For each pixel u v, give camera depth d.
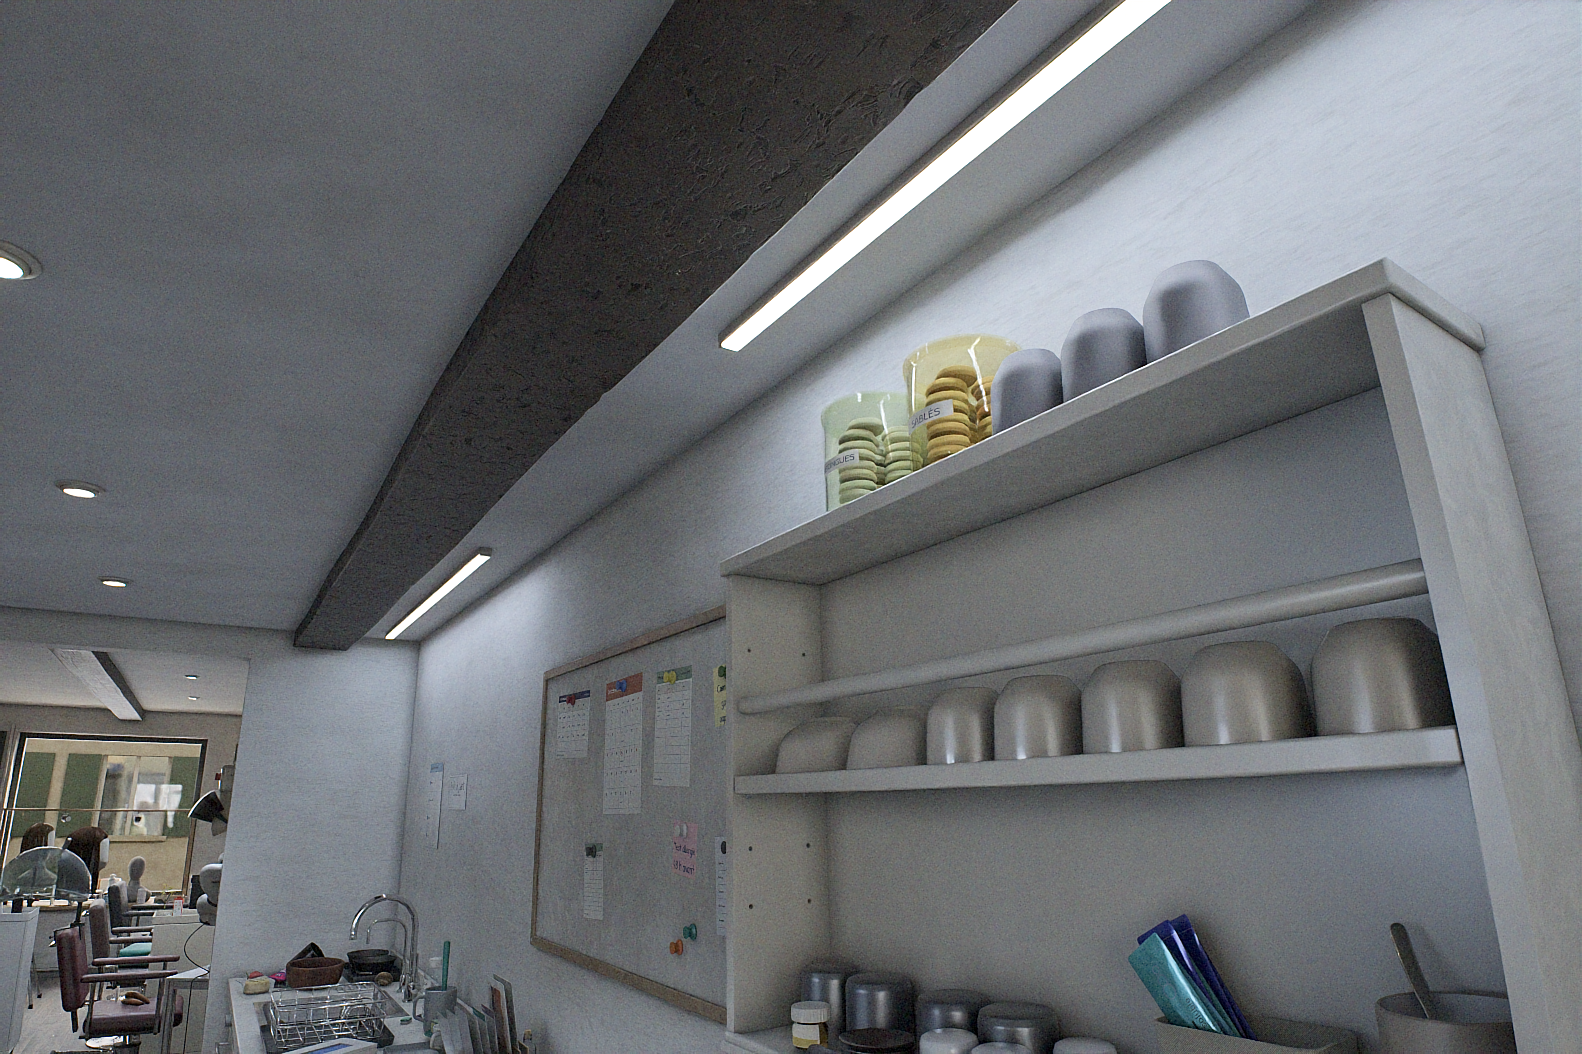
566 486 1.956
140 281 1.141
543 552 2.464
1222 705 0.607
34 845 6.549
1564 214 0.588
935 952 0.988
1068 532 0.920
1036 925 0.878
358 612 2.855
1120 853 0.811
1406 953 0.581
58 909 7.436
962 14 0.706
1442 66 0.669
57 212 0.996
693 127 0.822
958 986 0.952
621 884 1.699
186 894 8.492
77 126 0.867
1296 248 0.756
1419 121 0.680
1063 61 0.803
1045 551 0.942
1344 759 0.530
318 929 3.315
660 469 1.856
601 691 1.923
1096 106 0.891
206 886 4.297
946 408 0.912
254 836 3.280
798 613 1.258
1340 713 0.543
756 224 0.964
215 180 0.960
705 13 0.702
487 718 2.714
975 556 1.030
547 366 1.265
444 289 1.190
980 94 0.874
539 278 1.055
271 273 1.138
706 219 0.953
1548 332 0.589
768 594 1.238
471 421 1.448
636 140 0.836
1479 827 0.463
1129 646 0.687
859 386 1.289
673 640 1.658
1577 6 0.592
